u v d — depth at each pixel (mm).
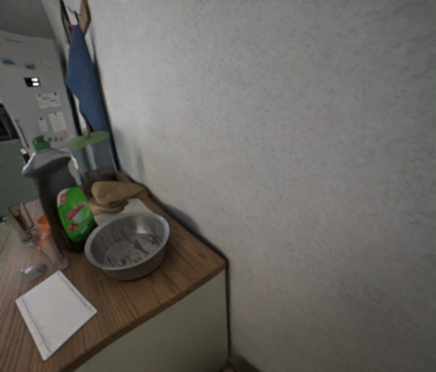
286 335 350
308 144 206
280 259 298
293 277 287
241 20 206
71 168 2146
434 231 134
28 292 306
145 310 289
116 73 595
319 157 201
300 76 184
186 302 352
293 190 242
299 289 284
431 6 105
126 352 286
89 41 778
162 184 563
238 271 407
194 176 412
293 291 296
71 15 921
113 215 547
